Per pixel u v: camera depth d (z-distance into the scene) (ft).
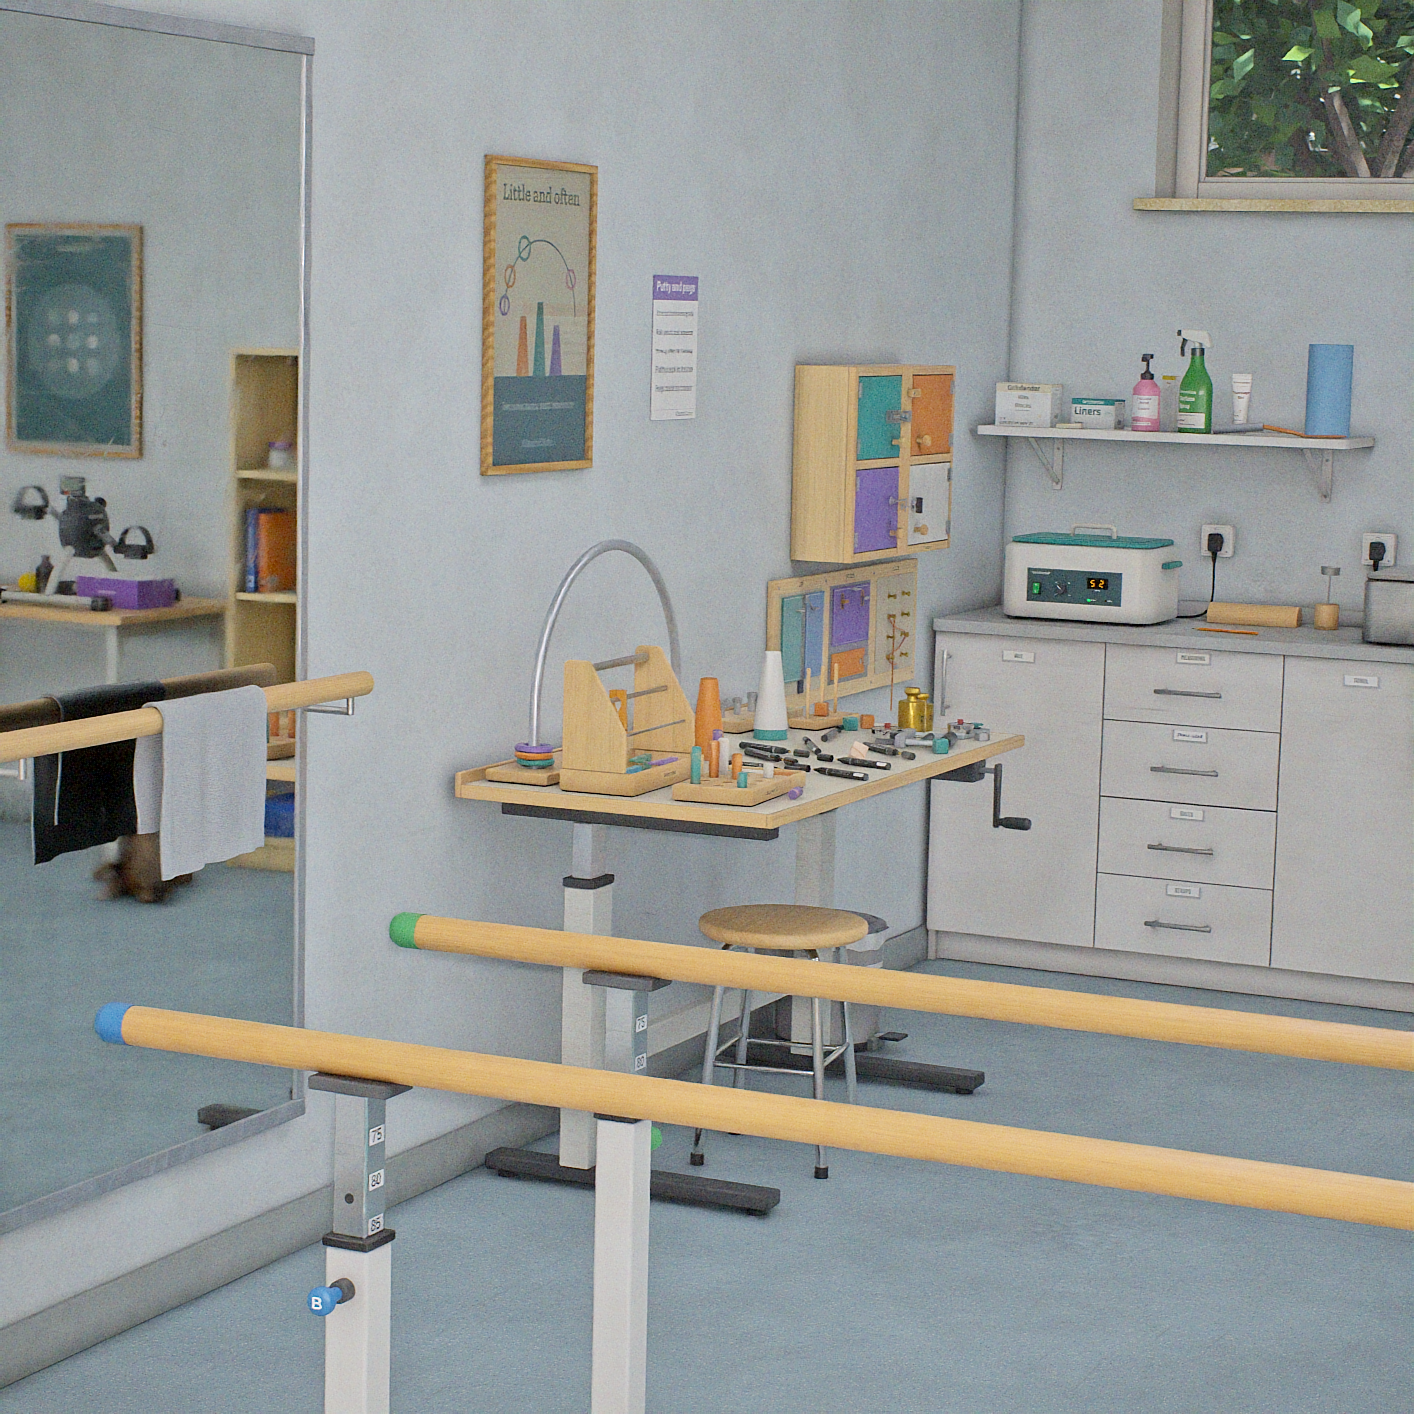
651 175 21.394
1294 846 25.452
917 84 25.482
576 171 20.317
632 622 21.631
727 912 20.613
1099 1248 18.729
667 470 21.941
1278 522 26.968
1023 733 26.344
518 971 20.531
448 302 19.110
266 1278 17.774
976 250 26.927
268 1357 16.452
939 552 26.672
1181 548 27.355
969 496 27.206
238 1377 16.136
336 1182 11.462
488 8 19.279
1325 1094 22.590
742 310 22.840
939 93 25.917
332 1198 18.594
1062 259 27.555
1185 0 27.432
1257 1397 16.204
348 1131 11.418
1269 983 25.789
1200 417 26.338
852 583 24.850
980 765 21.791
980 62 26.689
